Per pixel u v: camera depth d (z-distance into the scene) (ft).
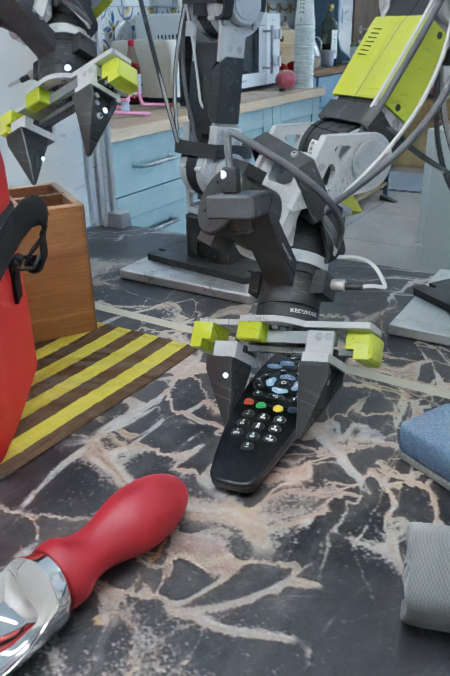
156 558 1.423
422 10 1.762
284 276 1.778
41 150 2.260
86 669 1.177
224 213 1.501
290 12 11.277
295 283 1.808
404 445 1.698
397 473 1.673
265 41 8.229
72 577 1.234
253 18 2.628
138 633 1.246
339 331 1.771
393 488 1.619
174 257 3.045
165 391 2.075
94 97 2.030
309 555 1.421
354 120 1.760
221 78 2.656
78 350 2.345
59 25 2.196
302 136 1.895
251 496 1.604
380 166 1.637
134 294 2.835
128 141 5.577
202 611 1.290
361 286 1.806
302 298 1.804
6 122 2.293
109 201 3.791
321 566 1.391
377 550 1.430
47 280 2.335
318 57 10.558
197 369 2.204
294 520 1.523
